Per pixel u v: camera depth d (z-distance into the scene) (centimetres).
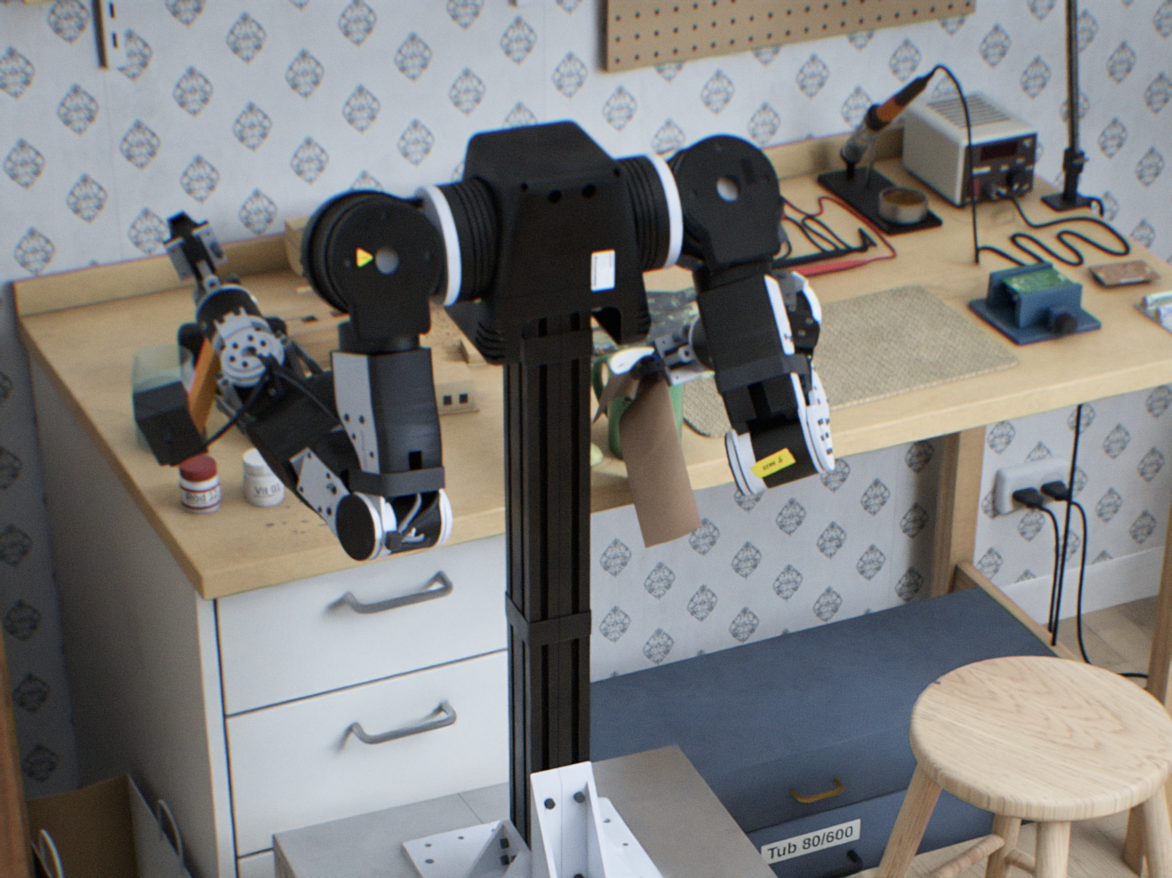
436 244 240.9
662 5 341.1
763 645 378.6
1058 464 407.5
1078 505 403.0
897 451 396.2
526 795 280.8
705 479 303.6
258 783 303.4
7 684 297.5
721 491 386.1
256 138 329.1
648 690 369.4
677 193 248.5
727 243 249.3
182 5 316.8
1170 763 316.8
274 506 293.1
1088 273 341.8
